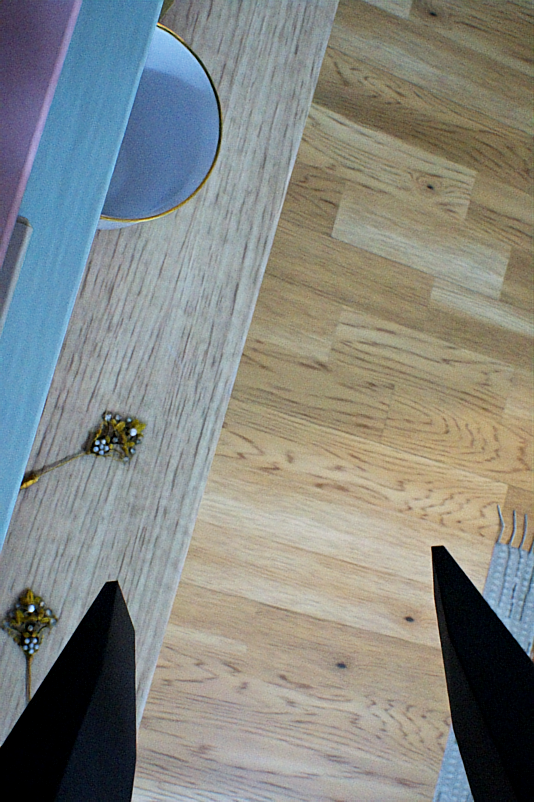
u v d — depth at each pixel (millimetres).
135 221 453
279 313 1284
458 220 1364
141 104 518
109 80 188
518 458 1383
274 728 1269
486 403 1370
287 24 587
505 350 1381
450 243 1359
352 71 1323
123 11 189
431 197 1353
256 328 1275
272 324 1281
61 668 127
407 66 1347
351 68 1322
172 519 559
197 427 565
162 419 559
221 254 571
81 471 545
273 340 1281
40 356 183
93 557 546
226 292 572
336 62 1316
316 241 1302
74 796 117
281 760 1271
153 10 191
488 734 112
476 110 1376
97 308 550
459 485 1355
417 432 1338
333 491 1301
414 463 1336
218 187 572
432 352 1347
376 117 1331
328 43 1313
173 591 559
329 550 1297
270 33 583
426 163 1352
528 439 1388
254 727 1262
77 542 544
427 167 1352
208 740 1244
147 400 557
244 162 577
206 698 1244
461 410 1358
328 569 1296
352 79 1322
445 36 1365
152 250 560
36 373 183
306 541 1288
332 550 1298
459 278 1362
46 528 539
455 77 1368
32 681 535
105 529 548
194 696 1240
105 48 188
